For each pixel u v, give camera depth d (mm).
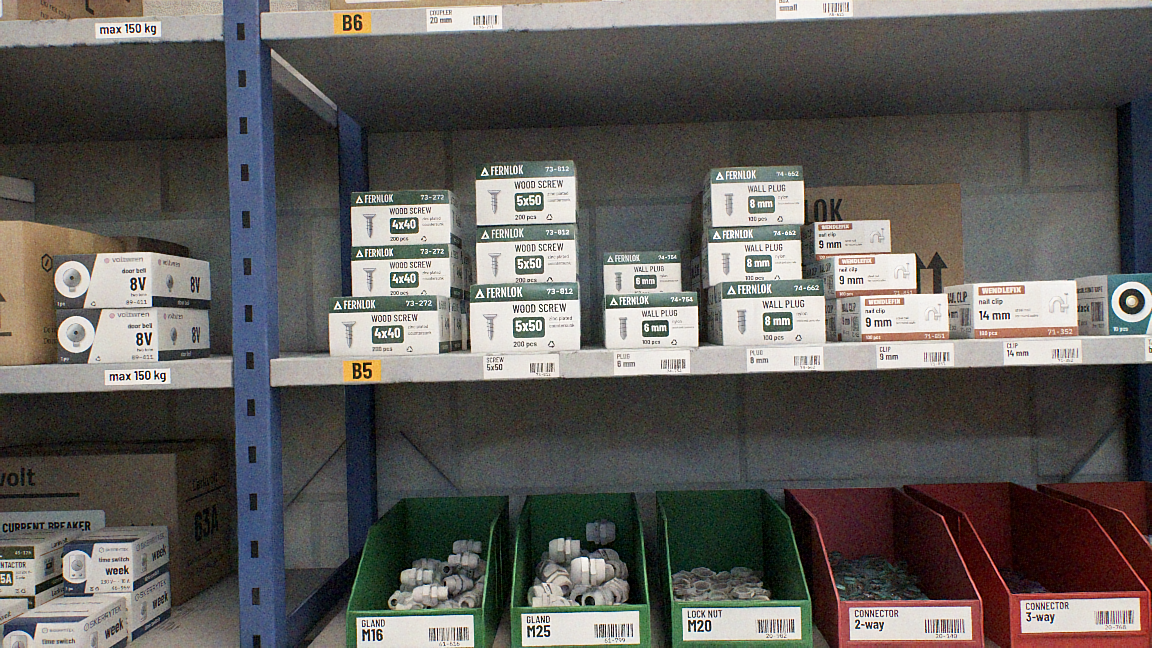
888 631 934
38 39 943
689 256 1378
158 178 1396
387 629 948
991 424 1367
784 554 1075
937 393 1369
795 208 1042
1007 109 1345
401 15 935
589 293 1382
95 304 959
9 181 1088
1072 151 1367
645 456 1378
